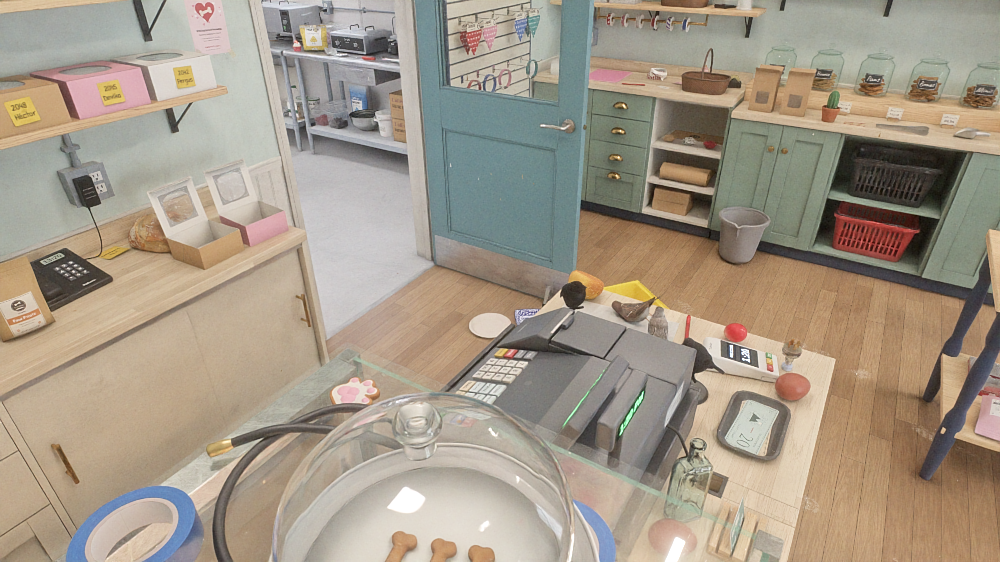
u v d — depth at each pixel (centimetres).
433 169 333.2
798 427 122.8
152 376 175.6
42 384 150.4
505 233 327.4
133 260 190.3
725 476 112.0
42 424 153.1
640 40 400.9
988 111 306.1
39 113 154.8
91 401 162.2
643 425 95.4
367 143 501.4
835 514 212.5
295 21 513.7
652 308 160.8
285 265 209.6
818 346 295.8
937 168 323.8
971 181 301.6
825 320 314.8
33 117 153.7
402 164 522.2
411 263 371.0
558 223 304.0
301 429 76.9
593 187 419.5
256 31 224.9
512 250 329.4
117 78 168.1
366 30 486.0
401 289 344.9
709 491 109.1
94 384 161.6
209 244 183.6
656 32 393.1
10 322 150.8
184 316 179.2
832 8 336.8
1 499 148.5
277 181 253.3
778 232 365.4
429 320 317.9
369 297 337.9
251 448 75.0
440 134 319.4
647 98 371.0
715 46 377.9
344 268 366.4
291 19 509.9
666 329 141.6
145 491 66.5
